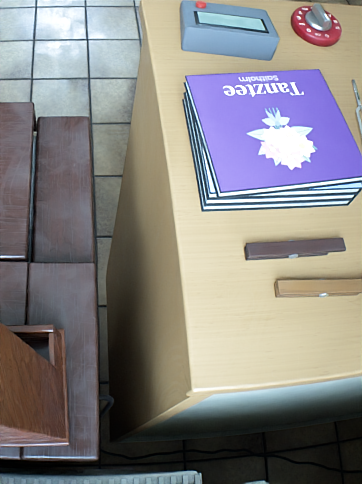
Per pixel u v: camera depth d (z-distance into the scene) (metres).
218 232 0.395
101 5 2.003
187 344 0.344
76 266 0.509
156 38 0.537
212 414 0.601
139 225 0.649
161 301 0.480
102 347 1.200
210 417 0.642
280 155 0.389
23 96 1.719
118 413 0.847
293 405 0.592
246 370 0.325
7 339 0.288
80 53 1.836
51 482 0.431
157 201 0.516
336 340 0.331
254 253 0.371
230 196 0.379
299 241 0.374
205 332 0.346
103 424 1.082
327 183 0.378
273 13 0.559
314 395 0.510
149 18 0.558
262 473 0.975
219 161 0.388
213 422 0.733
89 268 0.507
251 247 0.375
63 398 0.411
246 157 0.389
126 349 0.762
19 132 0.621
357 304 0.346
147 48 0.542
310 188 0.379
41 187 0.601
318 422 0.961
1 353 0.272
